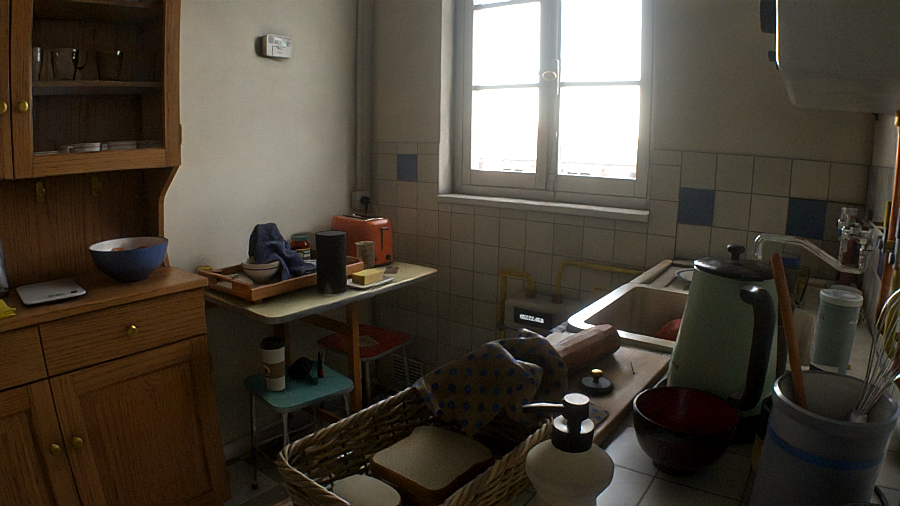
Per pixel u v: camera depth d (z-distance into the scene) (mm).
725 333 627
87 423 1248
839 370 688
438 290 2392
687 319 678
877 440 368
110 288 1354
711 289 640
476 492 436
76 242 1462
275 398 1647
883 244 507
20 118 1084
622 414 688
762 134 1534
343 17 2236
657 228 1781
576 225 1959
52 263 1405
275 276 1861
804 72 406
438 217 2328
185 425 1498
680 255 1748
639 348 959
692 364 658
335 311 2453
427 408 639
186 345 1479
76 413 1215
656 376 798
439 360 2455
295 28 2046
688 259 1735
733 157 1594
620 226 1859
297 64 2086
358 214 2286
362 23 2331
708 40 1578
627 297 1305
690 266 1620
